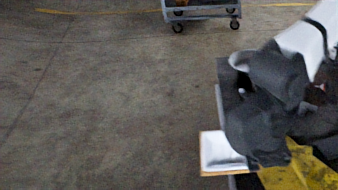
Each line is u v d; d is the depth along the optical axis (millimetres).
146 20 3243
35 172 1824
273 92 470
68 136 2042
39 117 2137
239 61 1122
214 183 1893
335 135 907
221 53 2906
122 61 2689
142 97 2379
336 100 1042
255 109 478
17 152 1914
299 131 922
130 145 2038
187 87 2511
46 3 3272
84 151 1968
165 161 1975
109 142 2039
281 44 480
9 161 1864
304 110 962
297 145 859
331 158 849
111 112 2236
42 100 2259
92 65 2615
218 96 1060
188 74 2634
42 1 3286
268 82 464
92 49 2785
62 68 2549
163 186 1845
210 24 3282
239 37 3143
